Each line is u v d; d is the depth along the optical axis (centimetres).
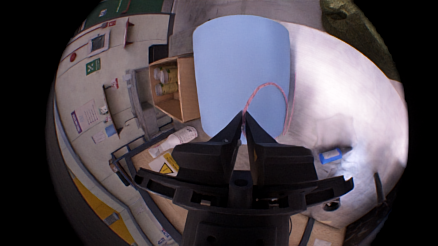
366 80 9.0
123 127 159.6
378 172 9.4
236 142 9.6
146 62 143.7
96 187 113.3
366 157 13.9
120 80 119.5
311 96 21.8
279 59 12.6
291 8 46.1
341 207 22.2
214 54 12.9
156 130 177.8
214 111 17.4
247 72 13.0
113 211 156.8
